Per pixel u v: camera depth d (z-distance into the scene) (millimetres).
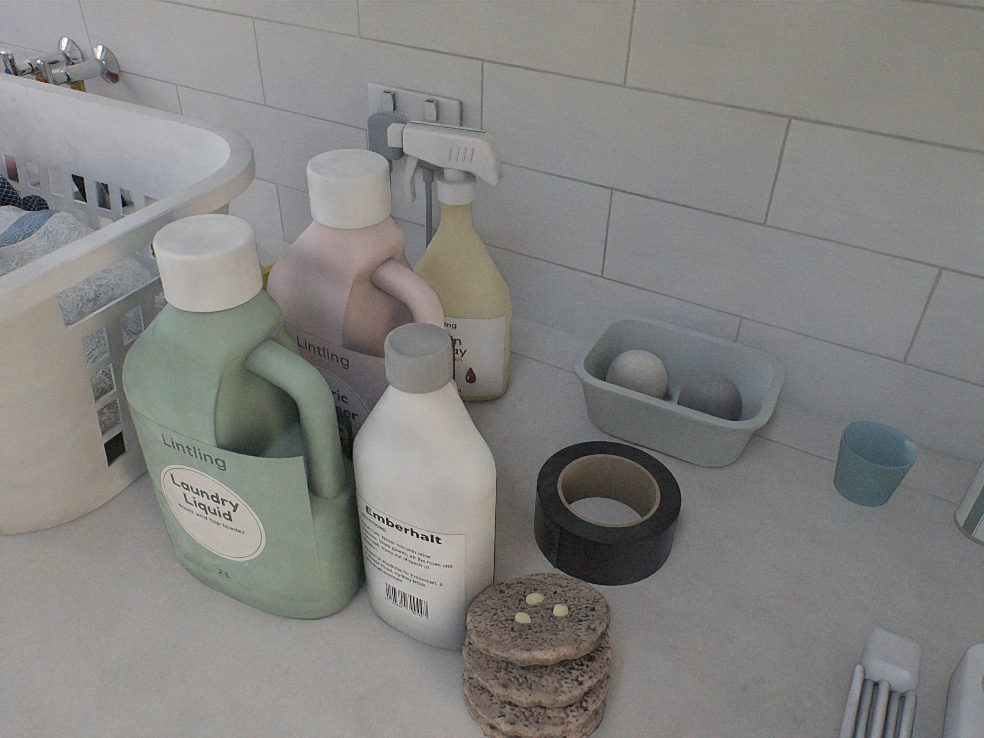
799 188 707
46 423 586
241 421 516
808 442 770
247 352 493
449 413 475
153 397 510
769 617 608
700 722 539
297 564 555
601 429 768
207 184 616
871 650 563
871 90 640
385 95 855
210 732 525
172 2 962
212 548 575
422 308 580
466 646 514
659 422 721
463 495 485
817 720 542
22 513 634
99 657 568
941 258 678
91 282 631
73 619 592
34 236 651
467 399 803
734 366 781
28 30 1121
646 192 781
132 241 558
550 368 857
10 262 624
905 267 696
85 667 561
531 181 840
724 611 611
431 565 522
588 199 817
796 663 576
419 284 581
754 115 695
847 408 792
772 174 712
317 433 510
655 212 787
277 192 1038
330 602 586
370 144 880
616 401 729
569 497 690
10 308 492
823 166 688
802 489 719
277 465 500
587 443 689
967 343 703
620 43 720
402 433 477
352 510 563
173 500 566
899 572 645
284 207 1046
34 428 581
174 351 488
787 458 751
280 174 1019
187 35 977
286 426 564
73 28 1073
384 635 587
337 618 598
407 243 971
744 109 696
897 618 609
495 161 673
